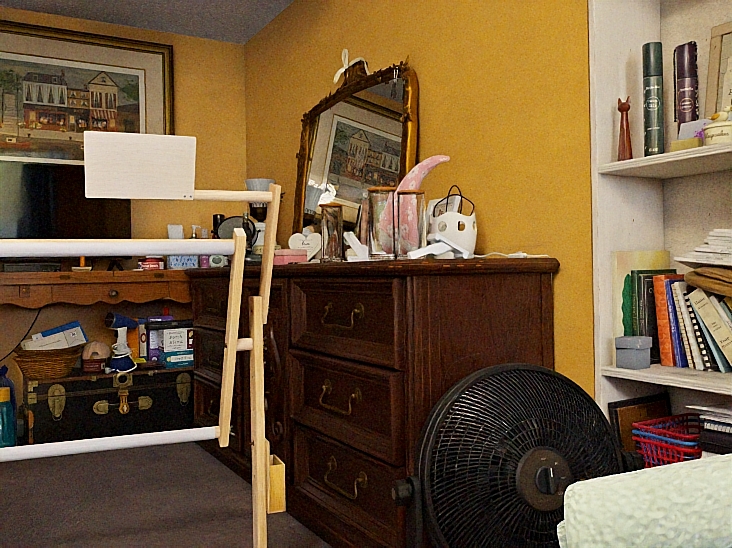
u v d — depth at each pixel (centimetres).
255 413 153.8
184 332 318.3
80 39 331.5
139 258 347.2
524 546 132.8
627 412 165.7
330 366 184.6
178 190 135.9
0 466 268.4
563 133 173.2
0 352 315.4
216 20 339.8
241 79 375.5
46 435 286.0
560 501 135.5
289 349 213.1
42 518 209.9
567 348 173.3
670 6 174.4
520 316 168.9
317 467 200.3
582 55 167.4
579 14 168.0
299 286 205.5
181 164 133.9
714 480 32.4
